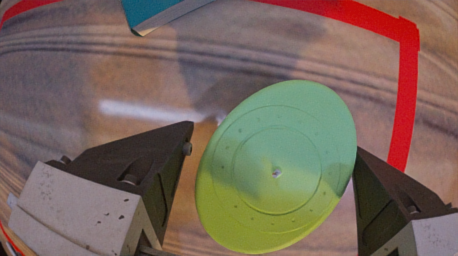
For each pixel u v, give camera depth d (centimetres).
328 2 16.7
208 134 17.4
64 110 17.7
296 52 17.0
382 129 17.1
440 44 16.5
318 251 17.6
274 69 17.1
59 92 17.6
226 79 17.2
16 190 18.4
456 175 17.0
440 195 17.1
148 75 17.3
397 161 17.1
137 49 17.3
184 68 17.3
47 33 17.4
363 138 17.1
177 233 17.8
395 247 6.3
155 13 14.9
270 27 17.0
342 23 16.8
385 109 17.0
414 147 17.0
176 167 10.2
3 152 18.3
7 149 18.2
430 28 16.4
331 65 17.0
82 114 17.6
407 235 5.9
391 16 16.6
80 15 17.3
